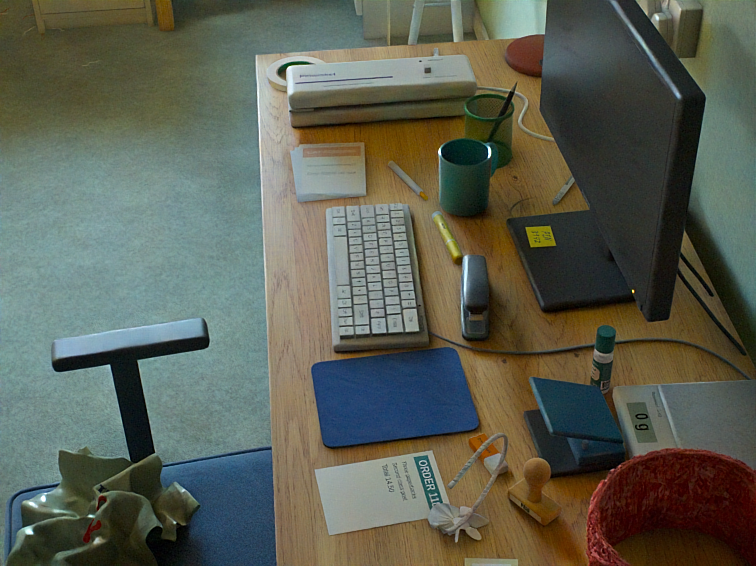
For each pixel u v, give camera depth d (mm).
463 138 1897
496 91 2203
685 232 1852
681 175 1394
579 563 1364
